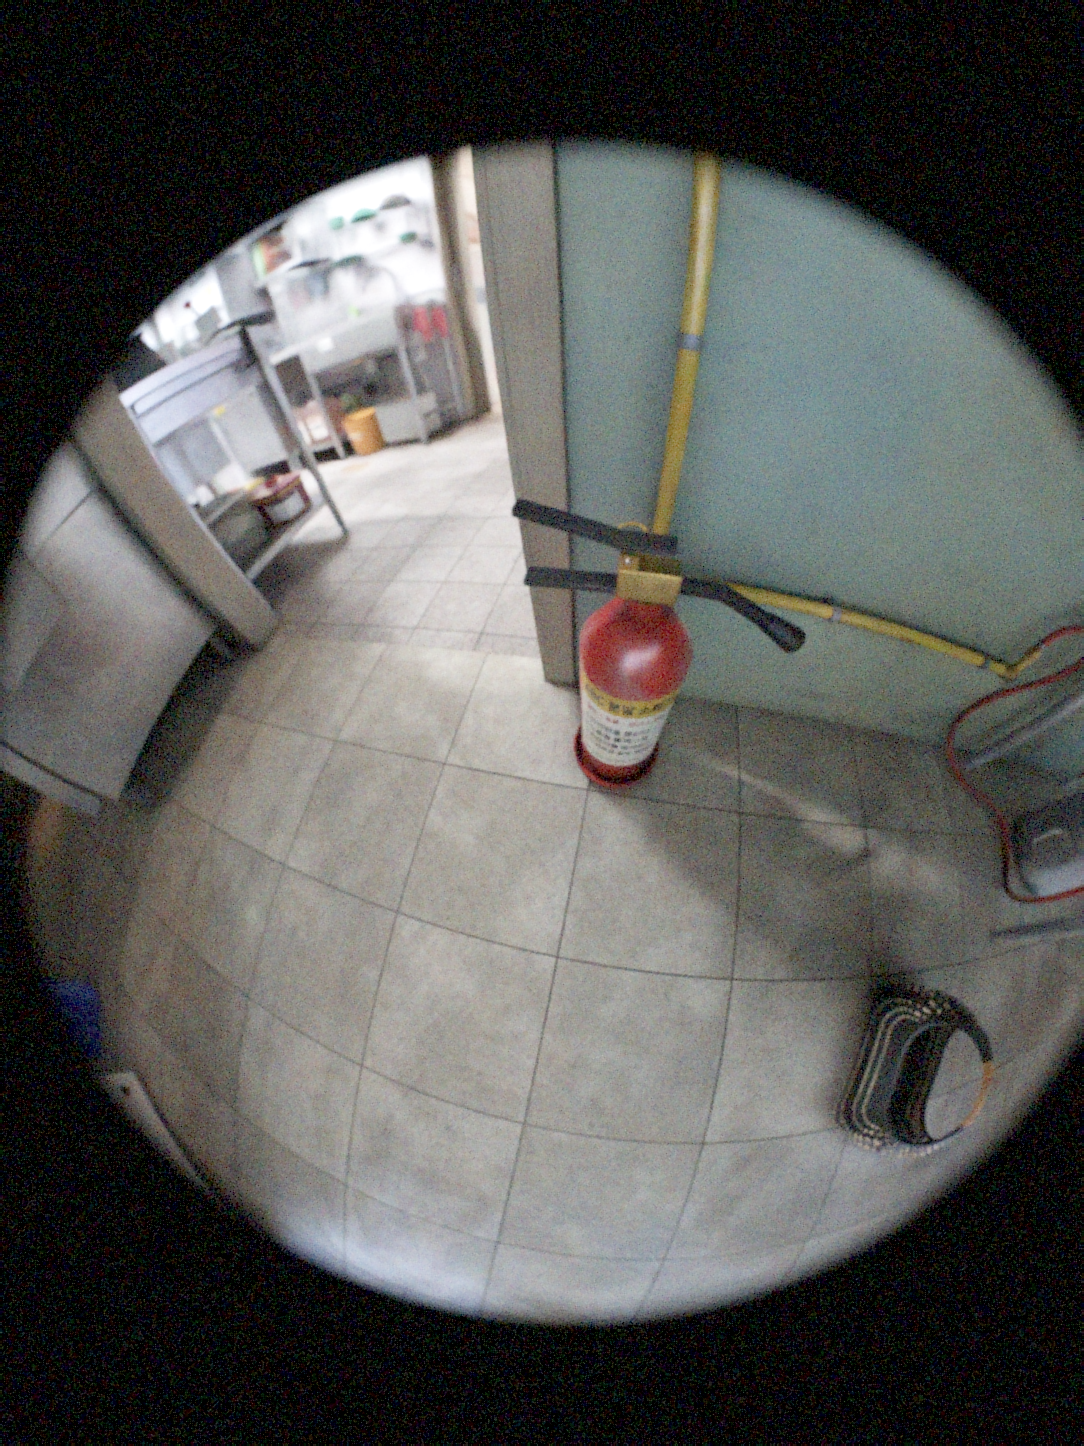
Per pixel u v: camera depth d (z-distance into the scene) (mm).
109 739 445
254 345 435
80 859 481
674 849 573
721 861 558
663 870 556
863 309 122
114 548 362
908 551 317
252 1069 344
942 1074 295
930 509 259
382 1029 425
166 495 415
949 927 446
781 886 530
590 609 556
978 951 405
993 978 364
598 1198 282
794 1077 367
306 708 735
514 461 337
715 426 275
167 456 537
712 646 575
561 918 523
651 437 302
